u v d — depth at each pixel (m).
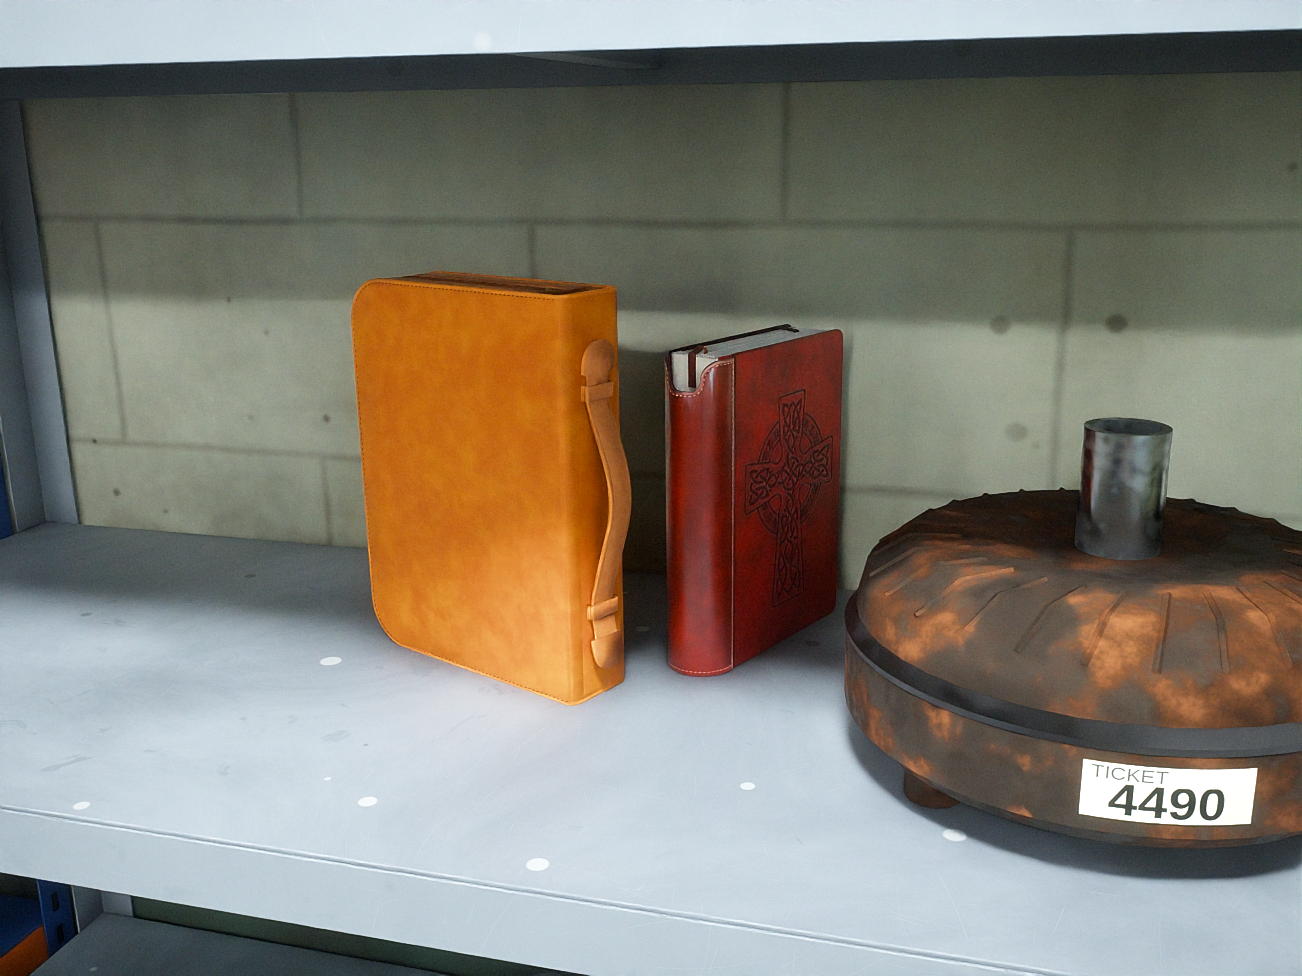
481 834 0.667
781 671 0.860
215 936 1.287
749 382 0.825
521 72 0.975
